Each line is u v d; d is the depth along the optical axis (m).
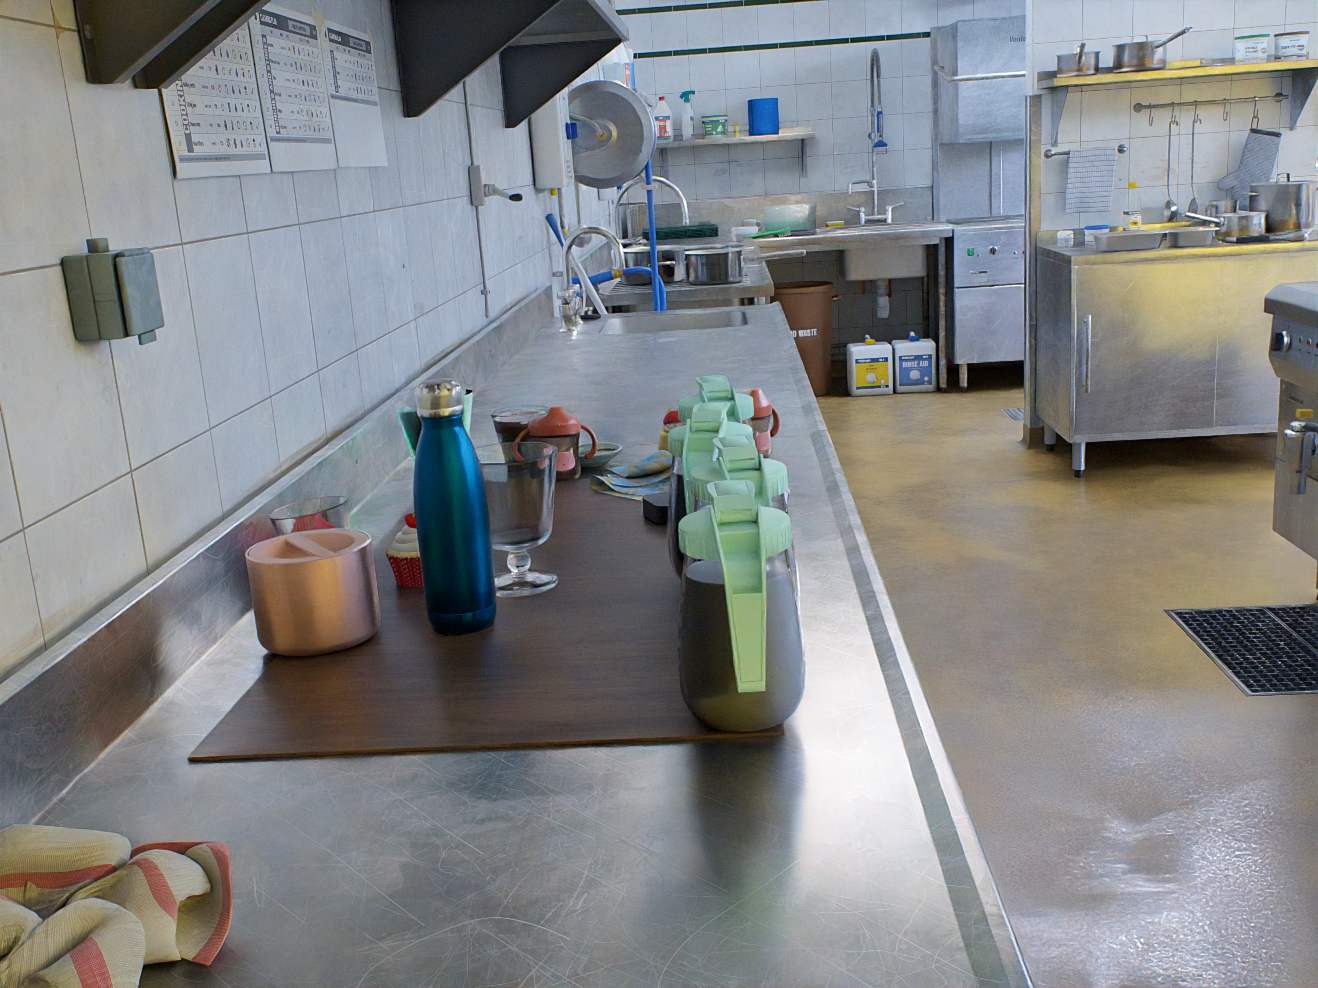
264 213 1.669
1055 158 5.564
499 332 3.062
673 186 5.610
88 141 1.219
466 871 0.880
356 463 1.866
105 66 1.235
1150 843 2.585
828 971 0.748
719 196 7.759
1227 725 3.065
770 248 7.119
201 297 1.457
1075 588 4.040
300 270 1.797
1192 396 5.190
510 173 3.588
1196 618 3.757
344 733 1.102
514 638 1.297
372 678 1.219
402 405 2.142
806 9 7.486
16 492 1.069
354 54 2.111
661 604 1.367
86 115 1.218
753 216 7.730
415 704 1.152
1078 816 2.703
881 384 7.303
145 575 1.287
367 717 1.132
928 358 7.272
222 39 1.315
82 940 0.754
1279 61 5.155
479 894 0.851
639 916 0.814
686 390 2.618
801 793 0.955
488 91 3.316
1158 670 3.396
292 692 1.198
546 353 3.257
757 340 3.239
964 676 3.438
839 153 7.670
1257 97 5.423
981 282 7.059
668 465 1.884
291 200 1.775
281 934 0.822
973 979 0.733
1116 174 5.569
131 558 1.260
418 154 2.523
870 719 1.070
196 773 1.055
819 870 0.853
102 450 1.214
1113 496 5.015
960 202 7.621
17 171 1.095
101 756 1.097
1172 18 5.411
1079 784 2.834
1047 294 5.489
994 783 2.862
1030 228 5.639
